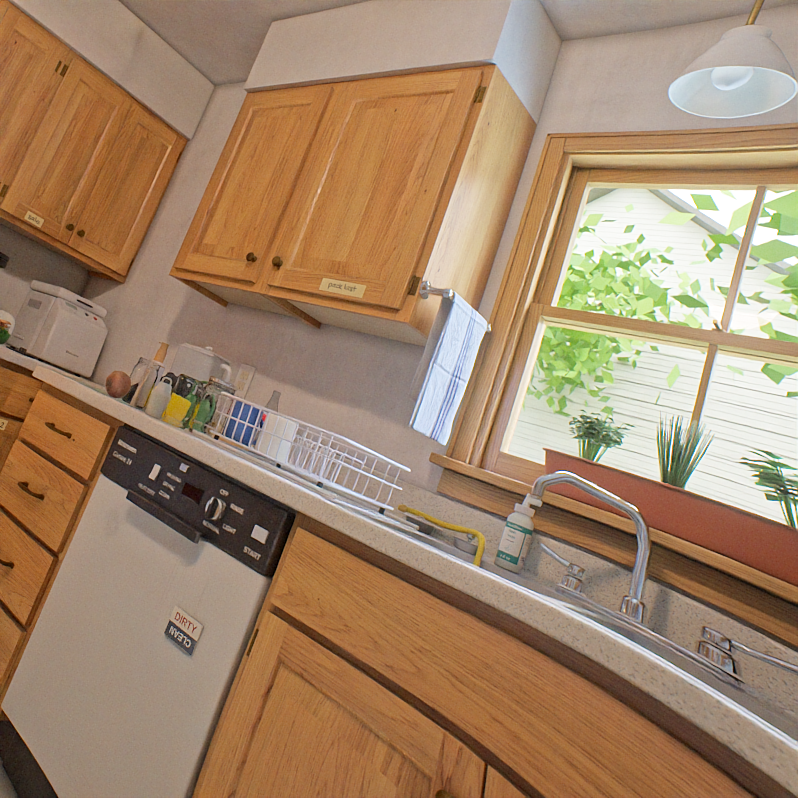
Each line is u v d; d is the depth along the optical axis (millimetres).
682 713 856
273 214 2195
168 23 3004
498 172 1936
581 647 925
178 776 1270
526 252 1899
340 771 1085
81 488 1808
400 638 1109
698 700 852
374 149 2022
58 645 1622
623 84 1926
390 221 1866
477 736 984
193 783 1262
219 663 1316
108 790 1359
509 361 1823
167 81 3194
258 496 1425
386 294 1771
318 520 1277
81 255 3017
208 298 2734
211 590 1403
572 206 1956
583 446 1574
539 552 1548
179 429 1767
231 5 2684
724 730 838
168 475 1614
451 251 1815
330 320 2189
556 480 1383
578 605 1340
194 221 2464
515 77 1951
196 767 1263
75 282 3362
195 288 2531
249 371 2410
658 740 880
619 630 1232
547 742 935
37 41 2776
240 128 2520
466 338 1757
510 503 1644
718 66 1353
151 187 3203
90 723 1458
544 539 1553
